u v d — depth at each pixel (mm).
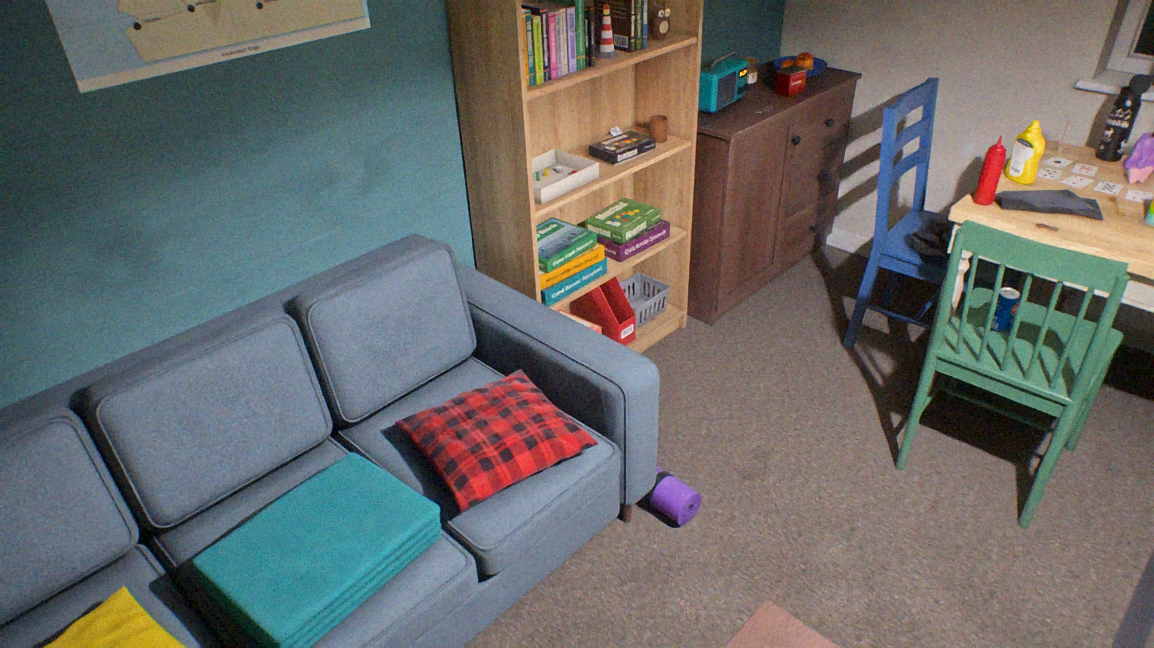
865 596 2129
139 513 1748
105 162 1713
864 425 2700
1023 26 2845
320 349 1973
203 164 1867
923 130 2853
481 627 1893
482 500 1864
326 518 1701
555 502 1888
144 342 1920
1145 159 2515
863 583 2164
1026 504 2281
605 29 2371
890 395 2830
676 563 2235
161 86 1739
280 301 2018
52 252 1703
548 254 2528
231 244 1990
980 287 2639
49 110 1604
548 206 2363
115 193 1751
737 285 3230
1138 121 2726
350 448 2073
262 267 2076
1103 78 2767
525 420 1945
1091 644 1997
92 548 1669
